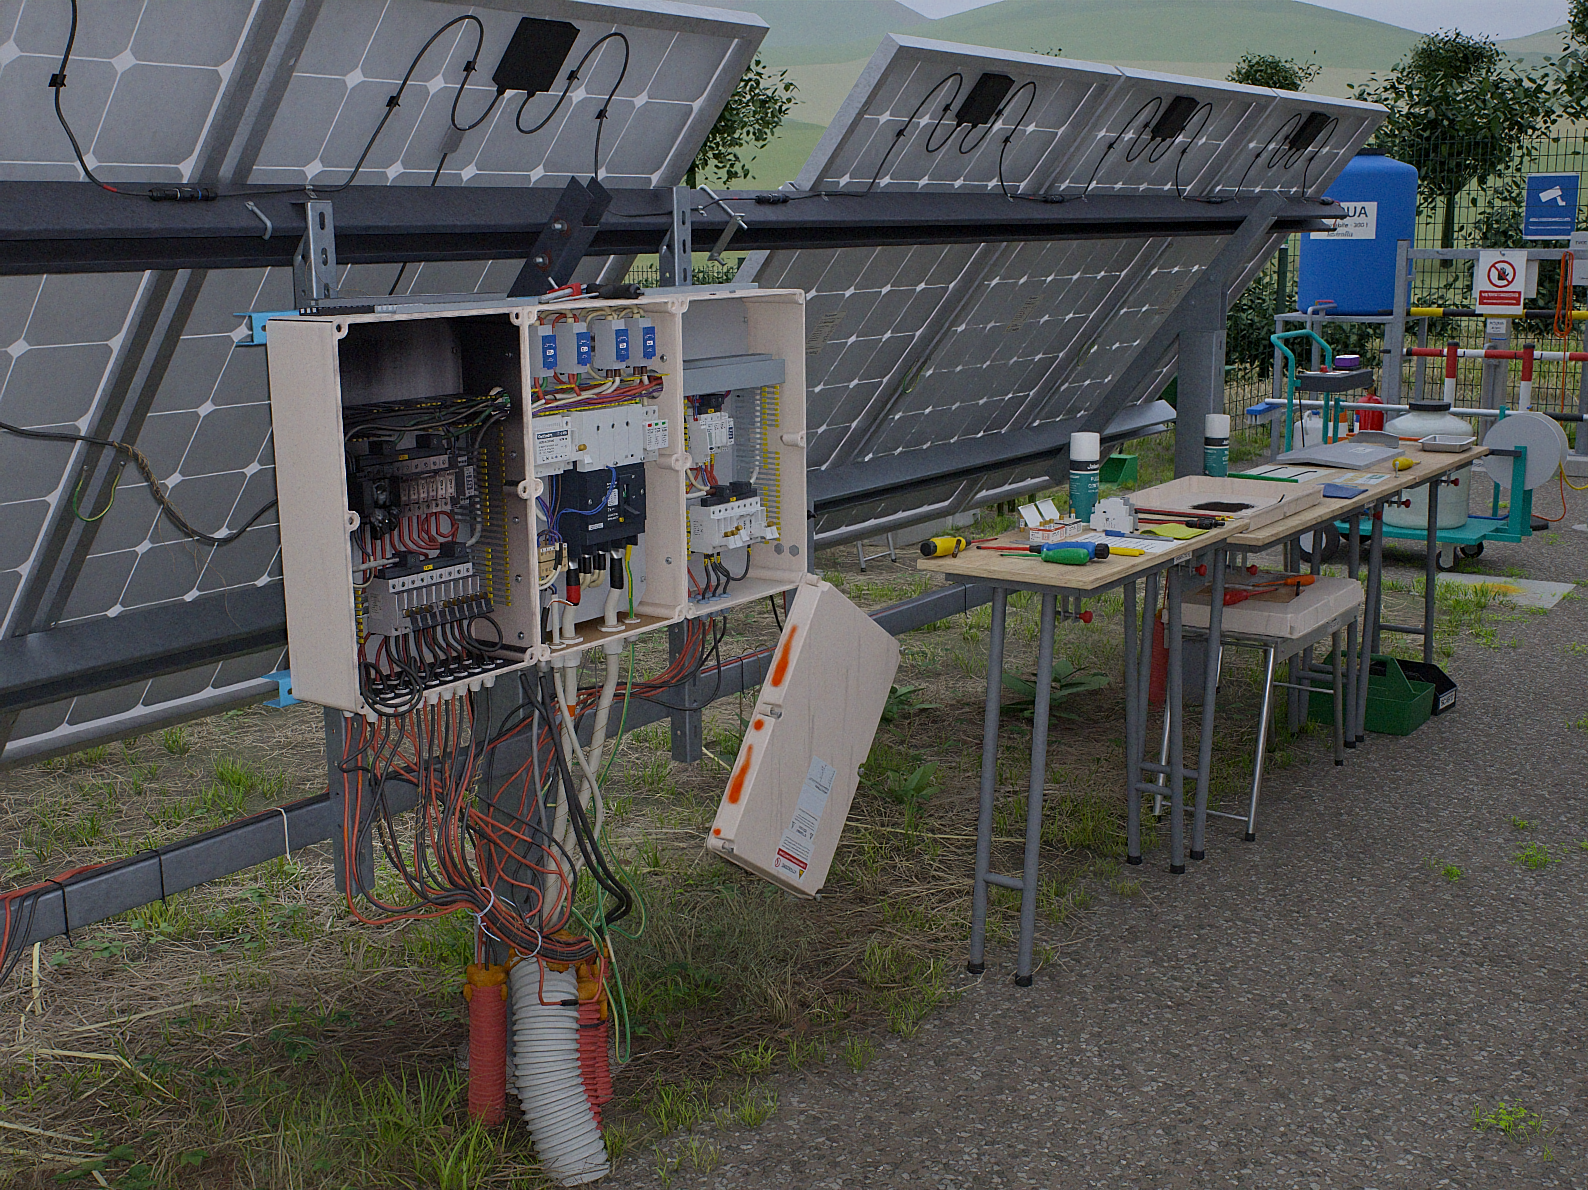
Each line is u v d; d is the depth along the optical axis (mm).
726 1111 3105
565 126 2989
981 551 3634
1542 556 8042
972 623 6726
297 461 2441
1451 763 5029
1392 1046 3323
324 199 2599
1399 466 5057
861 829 4501
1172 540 3714
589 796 2998
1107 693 5701
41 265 2243
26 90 2202
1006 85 3904
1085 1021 3438
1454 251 8882
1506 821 4545
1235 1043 3341
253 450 3071
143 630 3096
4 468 2681
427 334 2649
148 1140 2890
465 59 2700
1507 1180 2859
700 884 4118
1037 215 4282
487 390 2706
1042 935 3852
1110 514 3836
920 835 4488
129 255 2378
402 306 2466
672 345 2945
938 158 3999
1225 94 4765
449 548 2615
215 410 2919
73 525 2864
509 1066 3242
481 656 2778
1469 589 7336
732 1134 3027
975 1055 3303
